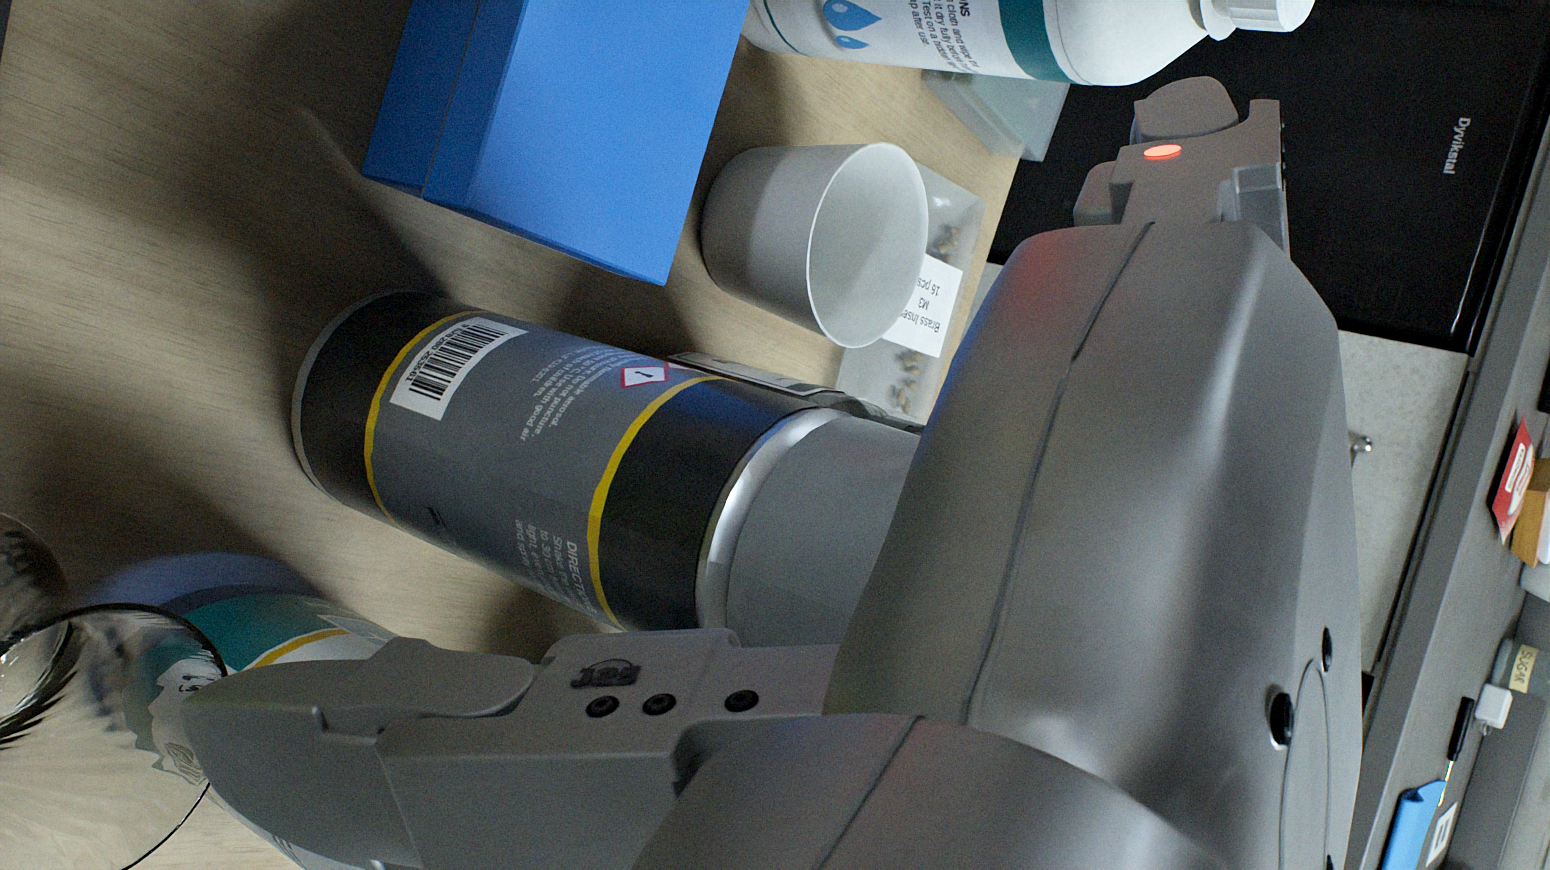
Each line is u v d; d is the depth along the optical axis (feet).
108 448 1.113
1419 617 5.191
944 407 0.454
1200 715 0.363
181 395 1.152
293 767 0.540
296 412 1.228
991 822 0.307
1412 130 5.756
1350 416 5.555
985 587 0.392
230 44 1.114
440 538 1.158
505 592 1.500
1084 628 0.373
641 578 0.983
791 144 1.705
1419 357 5.460
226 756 0.570
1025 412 0.429
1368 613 5.358
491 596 1.485
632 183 1.275
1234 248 0.479
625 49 1.229
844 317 1.660
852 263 1.704
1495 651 6.464
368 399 1.167
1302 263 5.888
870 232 1.693
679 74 1.290
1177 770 0.352
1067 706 0.358
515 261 1.402
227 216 1.146
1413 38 5.836
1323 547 0.454
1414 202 5.689
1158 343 0.434
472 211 1.141
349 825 0.539
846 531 0.888
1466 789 6.779
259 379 1.205
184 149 1.104
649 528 0.972
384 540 1.354
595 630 1.631
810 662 0.478
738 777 0.345
